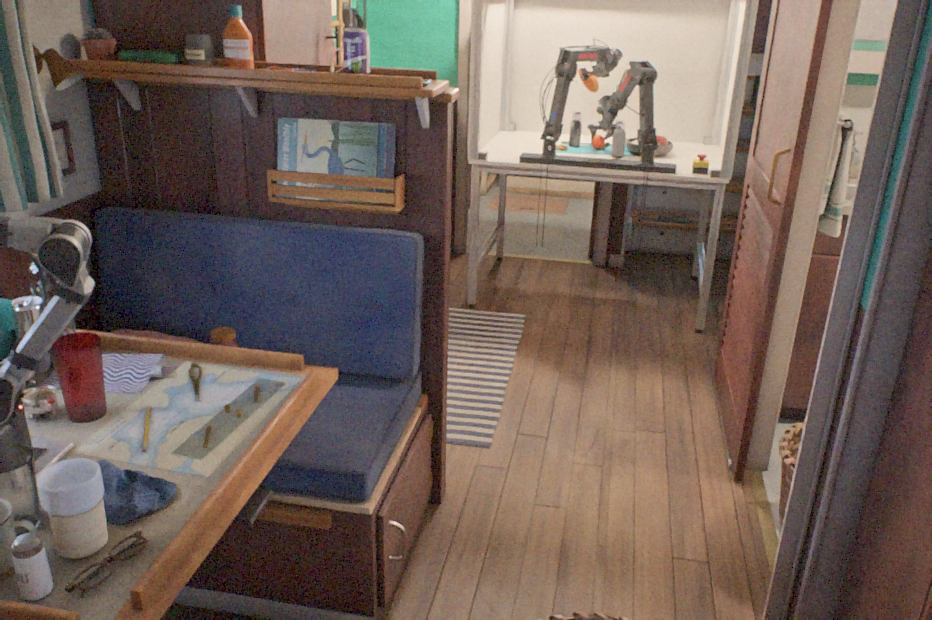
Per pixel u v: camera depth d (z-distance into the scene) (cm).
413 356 222.4
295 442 197.7
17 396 135.3
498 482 266.2
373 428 206.8
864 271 167.6
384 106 210.2
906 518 155.3
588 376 337.3
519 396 320.0
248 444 147.3
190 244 224.6
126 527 125.0
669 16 404.2
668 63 412.4
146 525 125.5
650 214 495.1
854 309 171.0
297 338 226.1
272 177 216.3
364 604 200.9
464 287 426.8
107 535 121.4
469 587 220.9
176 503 130.8
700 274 390.8
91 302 235.6
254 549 200.9
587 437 293.4
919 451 152.3
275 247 220.2
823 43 216.4
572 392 324.2
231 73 202.9
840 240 277.1
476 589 220.9
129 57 211.7
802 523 192.9
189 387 166.1
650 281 442.8
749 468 276.8
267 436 145.1
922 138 150.6
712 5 398.1
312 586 201.9
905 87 153.5
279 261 220.8
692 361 353.1
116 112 225.0
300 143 215.4
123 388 164.8
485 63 384.4
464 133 449.6
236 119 219.2
